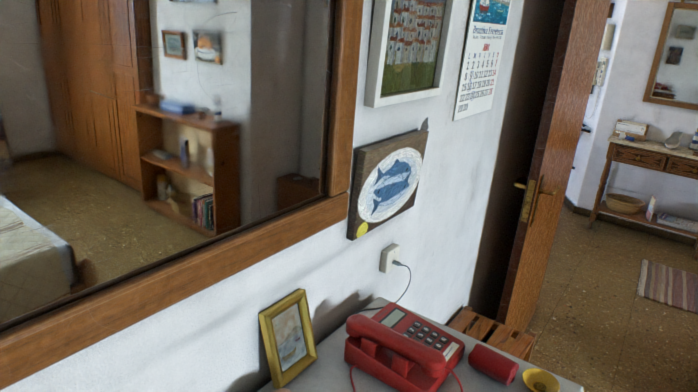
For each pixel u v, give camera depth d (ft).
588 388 7.122
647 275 10.633
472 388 2.888
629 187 13.021
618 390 7.110
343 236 3.224
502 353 3.221
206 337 2.378
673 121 11.988
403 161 3.457
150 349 2.097
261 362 2.831
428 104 3.756
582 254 11.492
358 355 2.933
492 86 4.827
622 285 10.184
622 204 12.433
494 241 6.713
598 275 10.541
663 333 8.584
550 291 9.756
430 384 2.760
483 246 6.291
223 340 2.492
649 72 12.029
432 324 3.269
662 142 12.236
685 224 11.809
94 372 1.883
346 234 3.250
